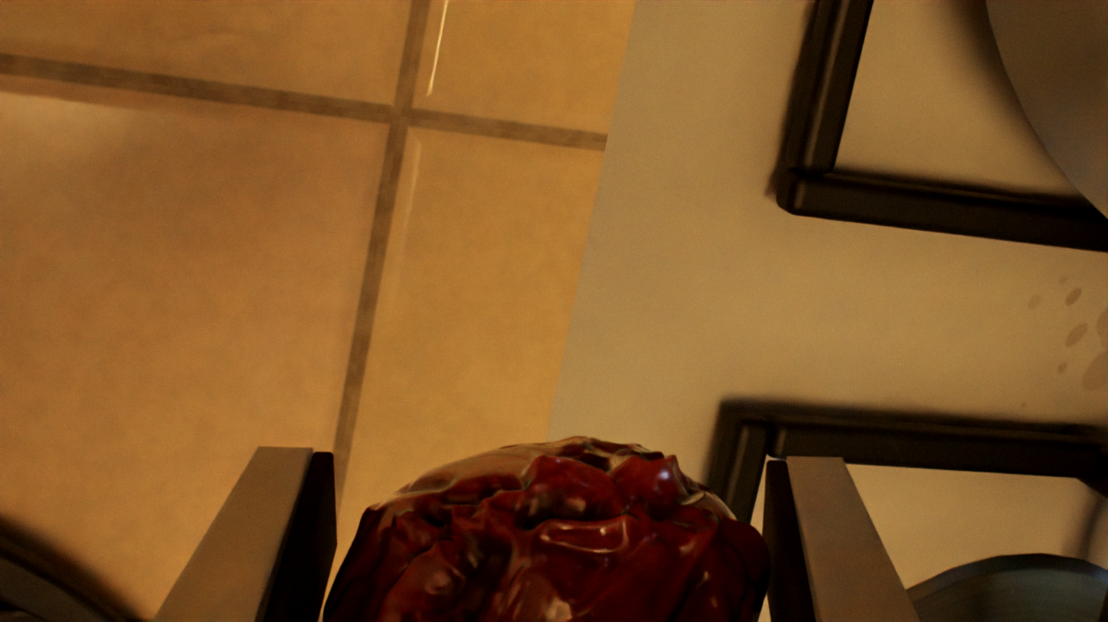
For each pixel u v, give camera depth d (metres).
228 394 0.359
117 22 0.331
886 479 0.472
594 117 0.369
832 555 0.162
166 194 0.344
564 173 0.370
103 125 0.336
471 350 0.375
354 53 0.348
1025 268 0.468
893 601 0.155
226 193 0.348
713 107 0.424
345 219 0.357
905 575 0.484
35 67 0.329
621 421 0.440
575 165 0.370
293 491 0.173
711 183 0.430
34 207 0.336
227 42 0.339
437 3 0.351
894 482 0.473
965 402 0.474
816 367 0.455
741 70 0.424
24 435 0.348
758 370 0.449
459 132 0.360
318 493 0.174
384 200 0.359
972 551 0.489
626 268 0.429
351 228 0.358
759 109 0.429
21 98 0.330
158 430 0.357
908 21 0.435
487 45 0.357
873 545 0.164
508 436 0.383
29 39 0.327
